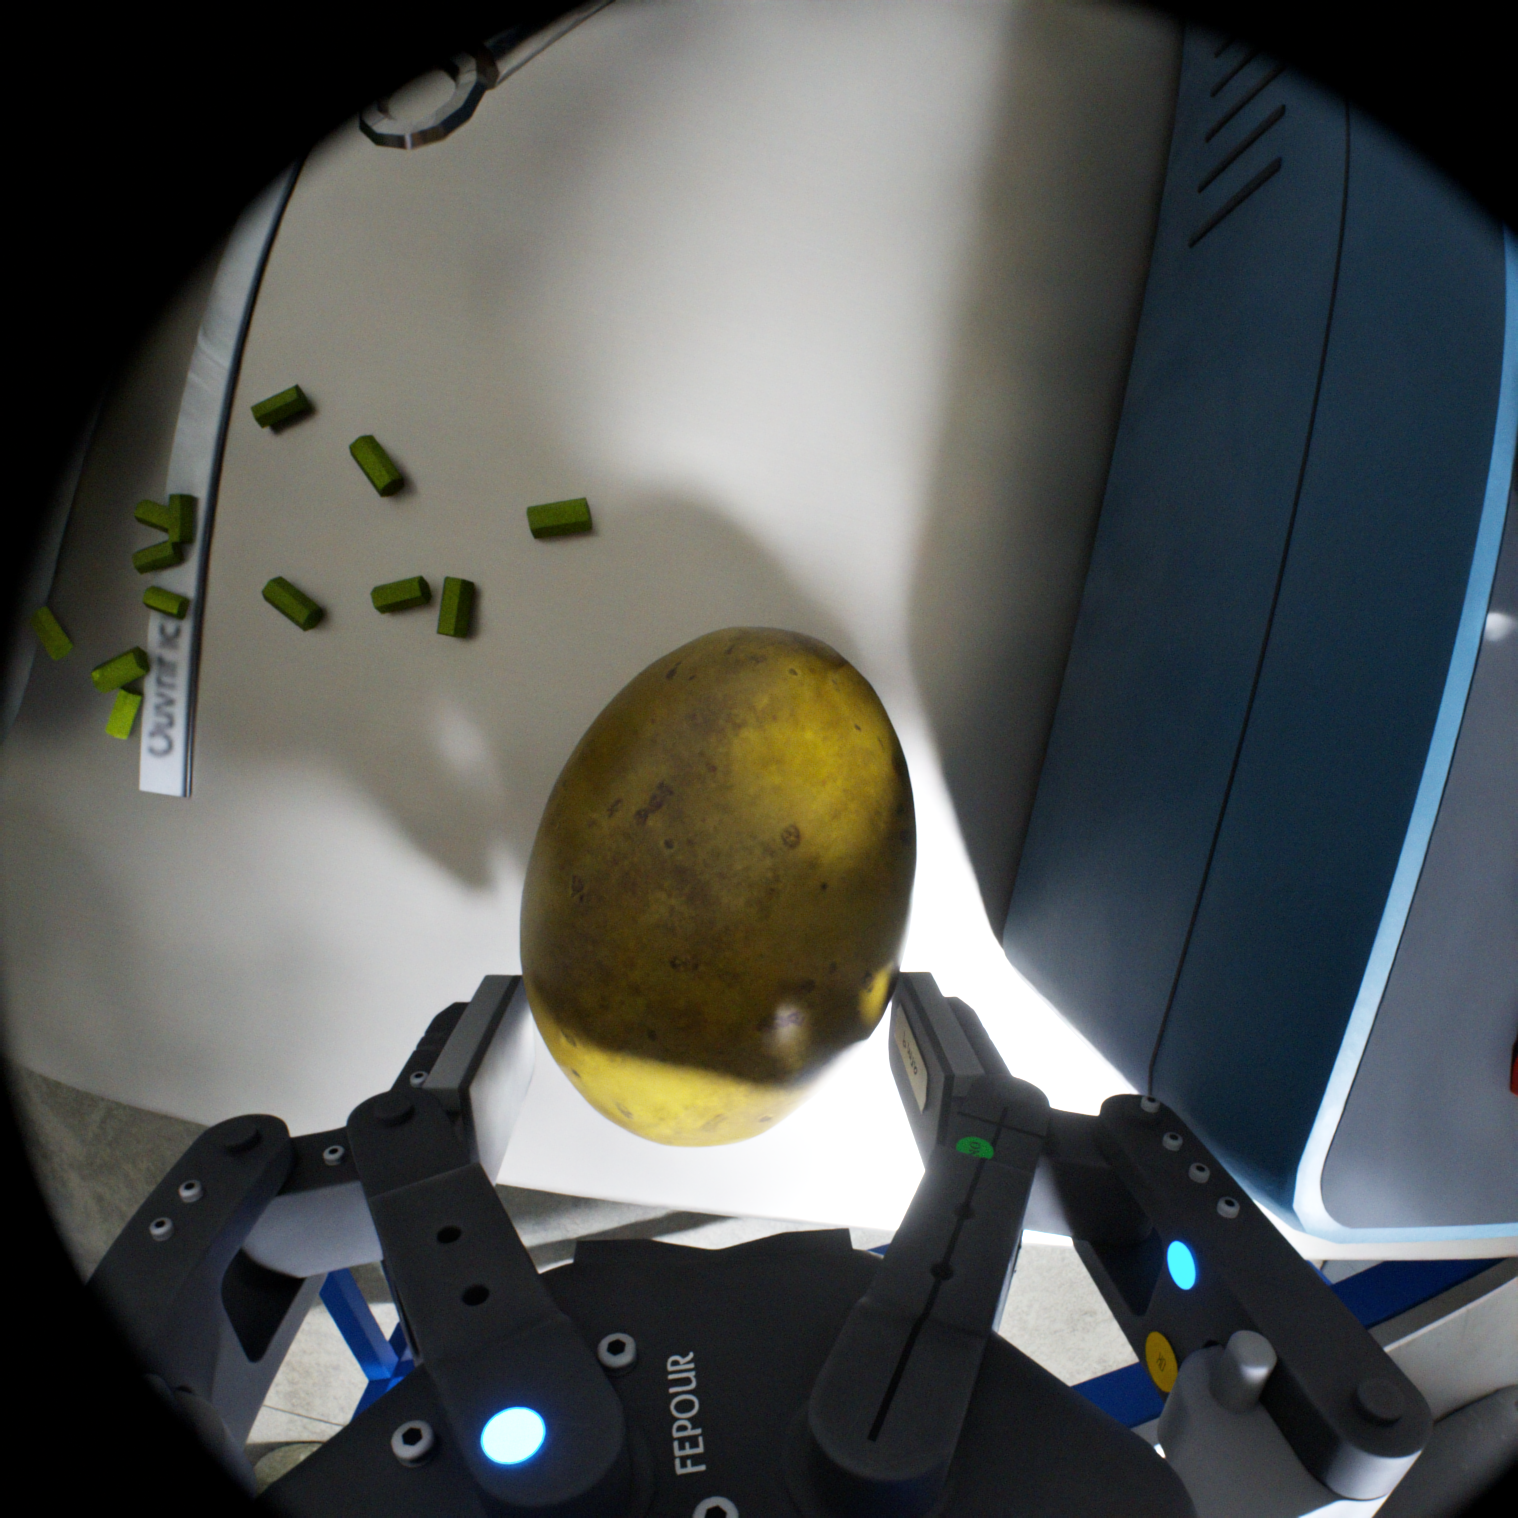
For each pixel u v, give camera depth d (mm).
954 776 183
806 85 148
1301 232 107
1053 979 157
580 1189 189
